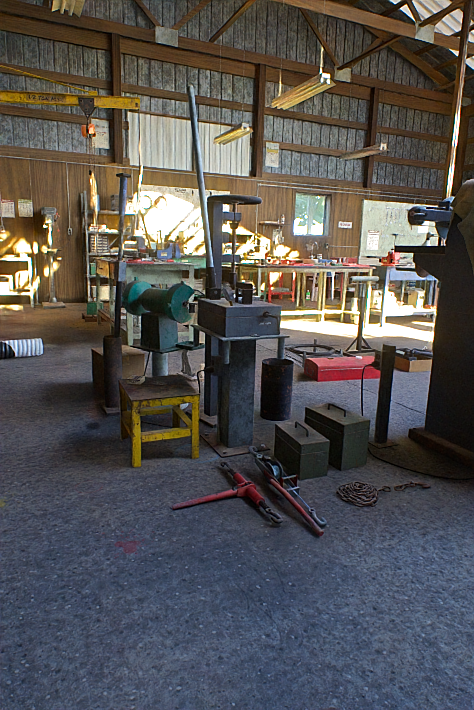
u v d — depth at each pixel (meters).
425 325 7.133
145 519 1.872
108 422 2.882
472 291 2.385
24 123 7.874
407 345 5.549
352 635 1.335
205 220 2.507
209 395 2.928
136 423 2.263
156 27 8.284
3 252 7.963
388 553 1.703
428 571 1.612
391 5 9.408
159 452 2.483
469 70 10.552
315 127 10.062
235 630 1.341
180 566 1.602
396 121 10.867
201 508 1.962
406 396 3.574
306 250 10.362
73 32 7.865
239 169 9.562
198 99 8.914
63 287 8.464
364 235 7.102
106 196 8.451
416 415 3.161
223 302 2.421
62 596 1.451
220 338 2.244
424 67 10.731
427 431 2.713
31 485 2.109
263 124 9.390
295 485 2.087
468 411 2.443
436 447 2.582
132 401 2.233
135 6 8.215
